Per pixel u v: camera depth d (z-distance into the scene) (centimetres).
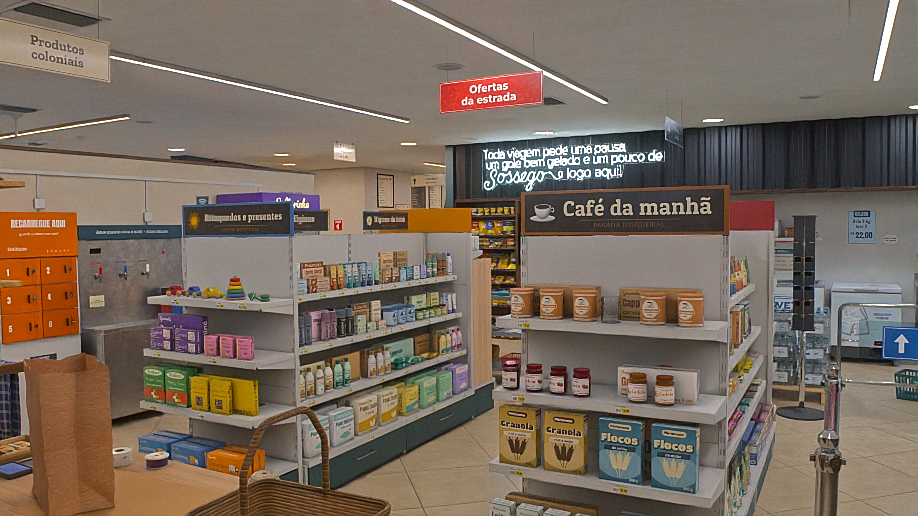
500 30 419.3
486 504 395.4
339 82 563.9
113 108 659.3
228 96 613.8
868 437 502.2
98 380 168.0
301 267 420.1
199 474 195.0
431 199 1552.5
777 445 490.2
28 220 502.3
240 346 368.1
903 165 738.2
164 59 474.9
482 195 988.4
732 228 470.1
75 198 565.3
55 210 550.5
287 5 365.6
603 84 583.0
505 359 749.6
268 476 173.5
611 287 299.7
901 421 540.3
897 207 797.3
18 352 498.5
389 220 544.1
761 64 509.2
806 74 542.4
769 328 460.2
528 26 411.2
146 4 357.2
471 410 565.1
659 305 267.1
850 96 635.2
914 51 465.1
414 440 490.9
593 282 303.5
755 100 658.6
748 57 487.9
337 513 150.8
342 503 150.5
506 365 294.2
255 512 156.2
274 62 491.6
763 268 462.2
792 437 507.8
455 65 506.1
